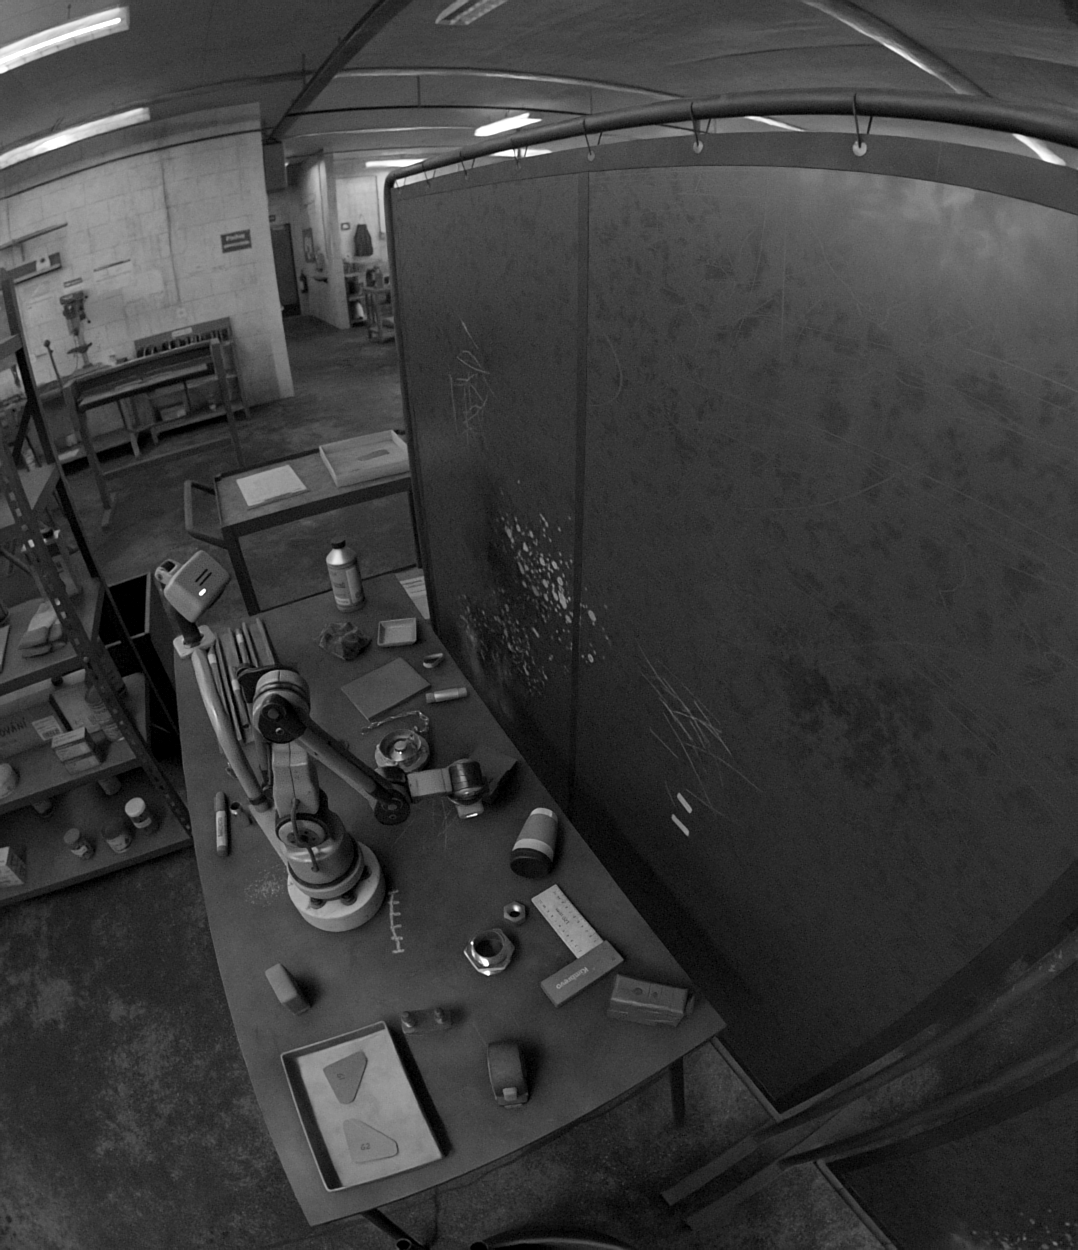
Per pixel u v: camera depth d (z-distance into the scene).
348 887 0.788
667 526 0.793
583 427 0.890
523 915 0.827
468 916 0.842
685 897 1.066
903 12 1.746
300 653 1.334
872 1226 0.712
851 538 0.539
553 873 0.902
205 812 0.975
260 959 0.766
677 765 0.956
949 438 0.415
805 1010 0.809
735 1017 1.023
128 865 1.575
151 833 1.647
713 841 0.924
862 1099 1.105
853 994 0.697
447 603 1.859
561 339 0.862
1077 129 0.200
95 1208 0.766
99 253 4.205
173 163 4.090
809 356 0.509
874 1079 0.667
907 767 0.548
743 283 0.541
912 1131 1.019
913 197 0.352
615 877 1.347
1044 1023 1.154
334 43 2.932
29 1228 0.610
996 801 0.457
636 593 0.912
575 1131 1.144
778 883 0.798
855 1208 0.761
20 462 4.775
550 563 1.140
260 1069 0.632
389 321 8.142
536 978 0.764
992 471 0.390
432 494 1.658
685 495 0.740
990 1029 1.195
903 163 0.343
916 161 0.332
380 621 1.428
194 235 4.615
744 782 0.809
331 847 0.751
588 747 1.250
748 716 0.762
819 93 0.360
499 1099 0.610
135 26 1.648
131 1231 0.748
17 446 1.192
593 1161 1.080
